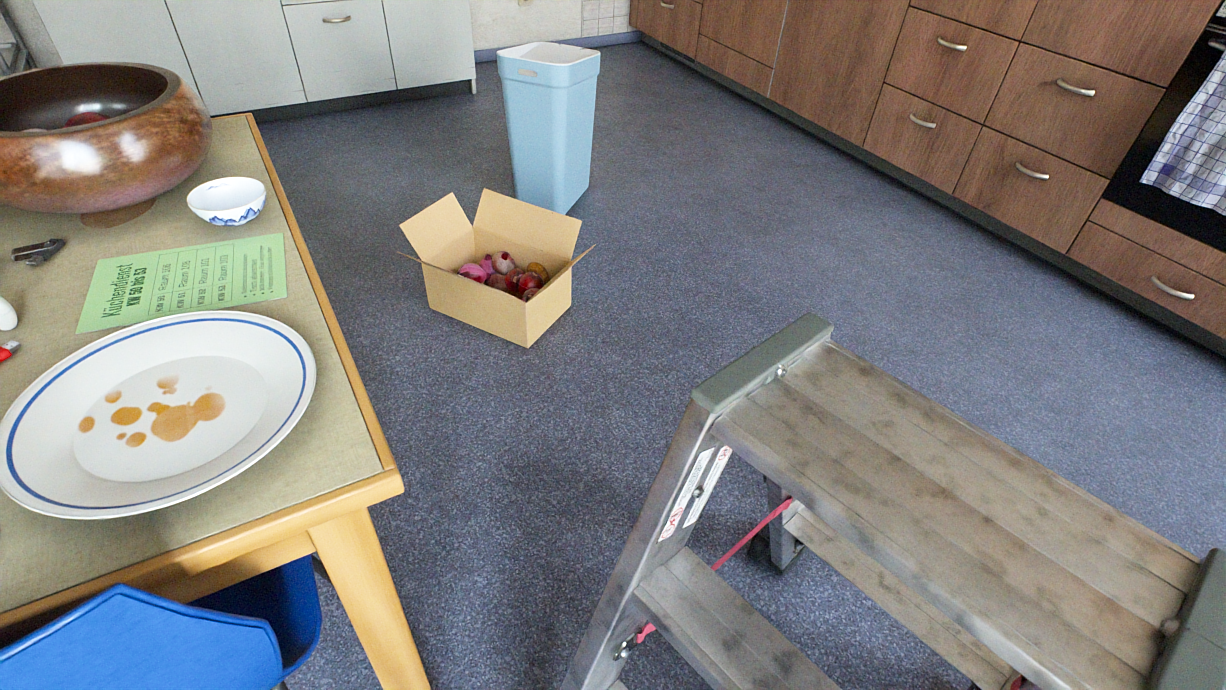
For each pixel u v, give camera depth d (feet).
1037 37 6.547
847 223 7.931
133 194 2.689
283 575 2.572
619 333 6.170
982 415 5.567
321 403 2.063
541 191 7.506
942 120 7.692
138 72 3.043
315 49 8.976
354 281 6.600
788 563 4.265
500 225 6.360
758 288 6.824
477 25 11.324
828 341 2.338
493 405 5.399
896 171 8.824
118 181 2.600
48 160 2.455
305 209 7.610
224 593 2.546
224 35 8.365
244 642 1.762
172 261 2.591
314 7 8.672
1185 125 5.599
